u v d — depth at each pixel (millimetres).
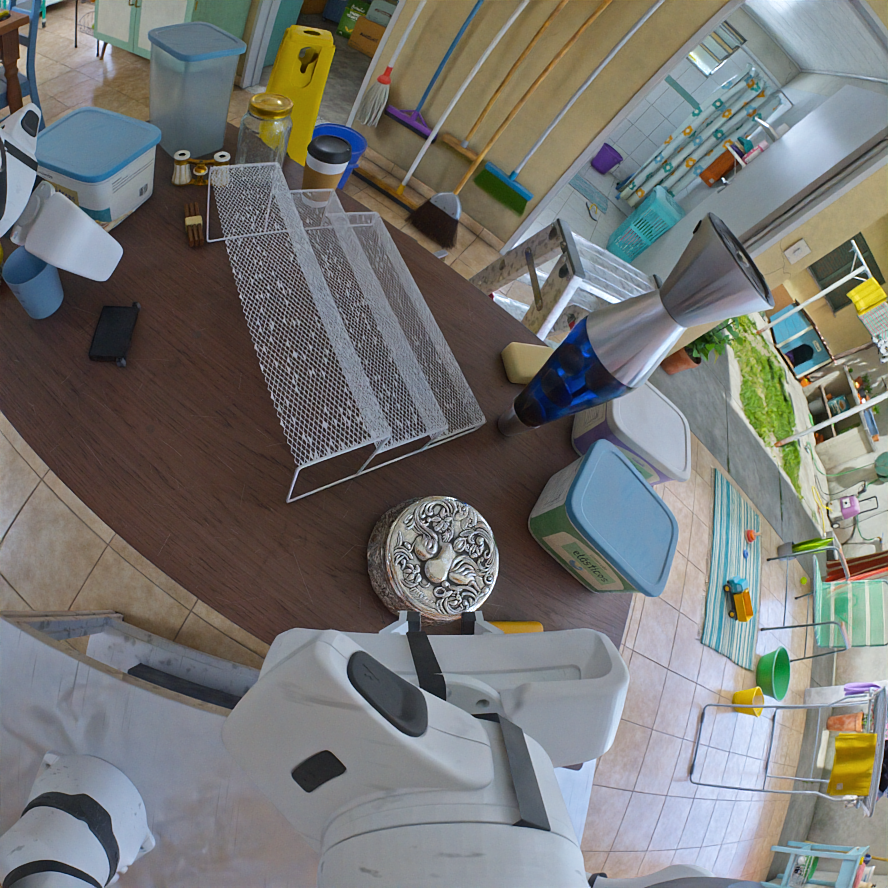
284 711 98
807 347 4827
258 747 97
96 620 583
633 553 453
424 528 382
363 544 409
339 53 2214
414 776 91
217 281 420
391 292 545
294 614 350
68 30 1012
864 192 931
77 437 288
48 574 675
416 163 1604
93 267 235
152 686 388
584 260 912
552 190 1635
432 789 90
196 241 409
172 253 398
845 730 2242
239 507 359
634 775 1304
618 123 1318
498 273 1148
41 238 186
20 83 495
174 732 355
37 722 251
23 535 660
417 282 575
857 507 3452
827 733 2424
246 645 907
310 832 92
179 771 335
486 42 1176
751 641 2019
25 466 712
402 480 456
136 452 320
